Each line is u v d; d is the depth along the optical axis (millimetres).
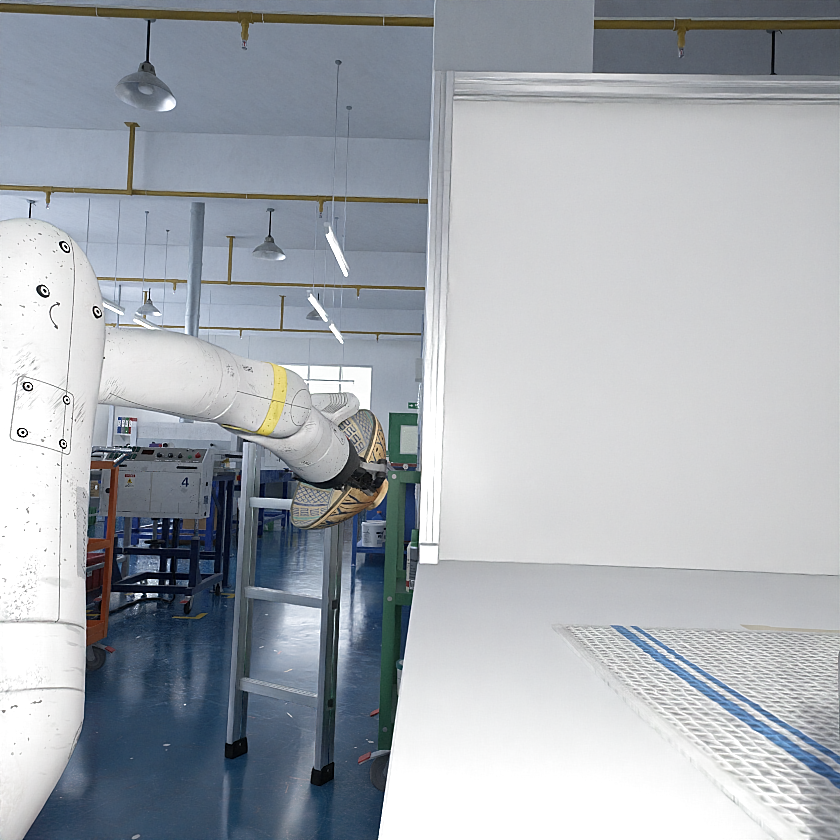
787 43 5465
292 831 1821
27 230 422
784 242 1088
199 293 8332
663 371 1076
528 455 1070
